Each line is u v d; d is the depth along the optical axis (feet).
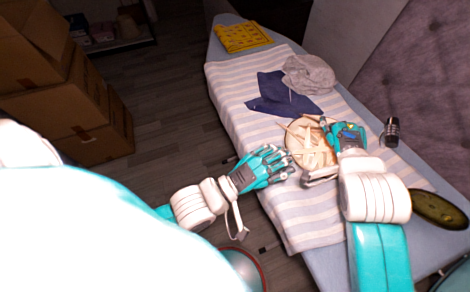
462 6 1.734
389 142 1.421
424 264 1.182
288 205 1.374
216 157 4.921
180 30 8.519
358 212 0.717
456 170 2.004
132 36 7.597
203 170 4.730
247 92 2.045
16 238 0.181
